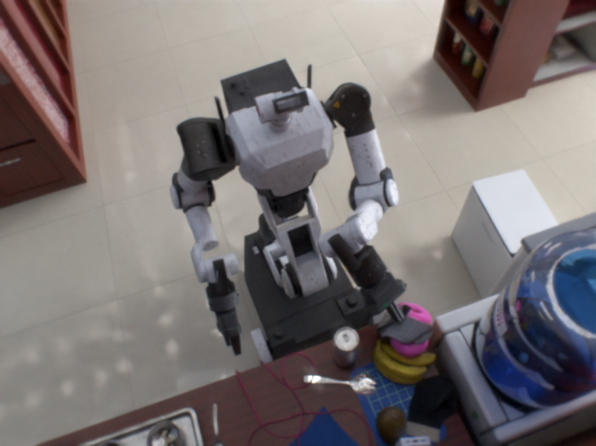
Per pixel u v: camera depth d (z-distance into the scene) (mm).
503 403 1141
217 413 1257
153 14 3724
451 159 2772
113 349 2300
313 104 1277
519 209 2024
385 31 3423
